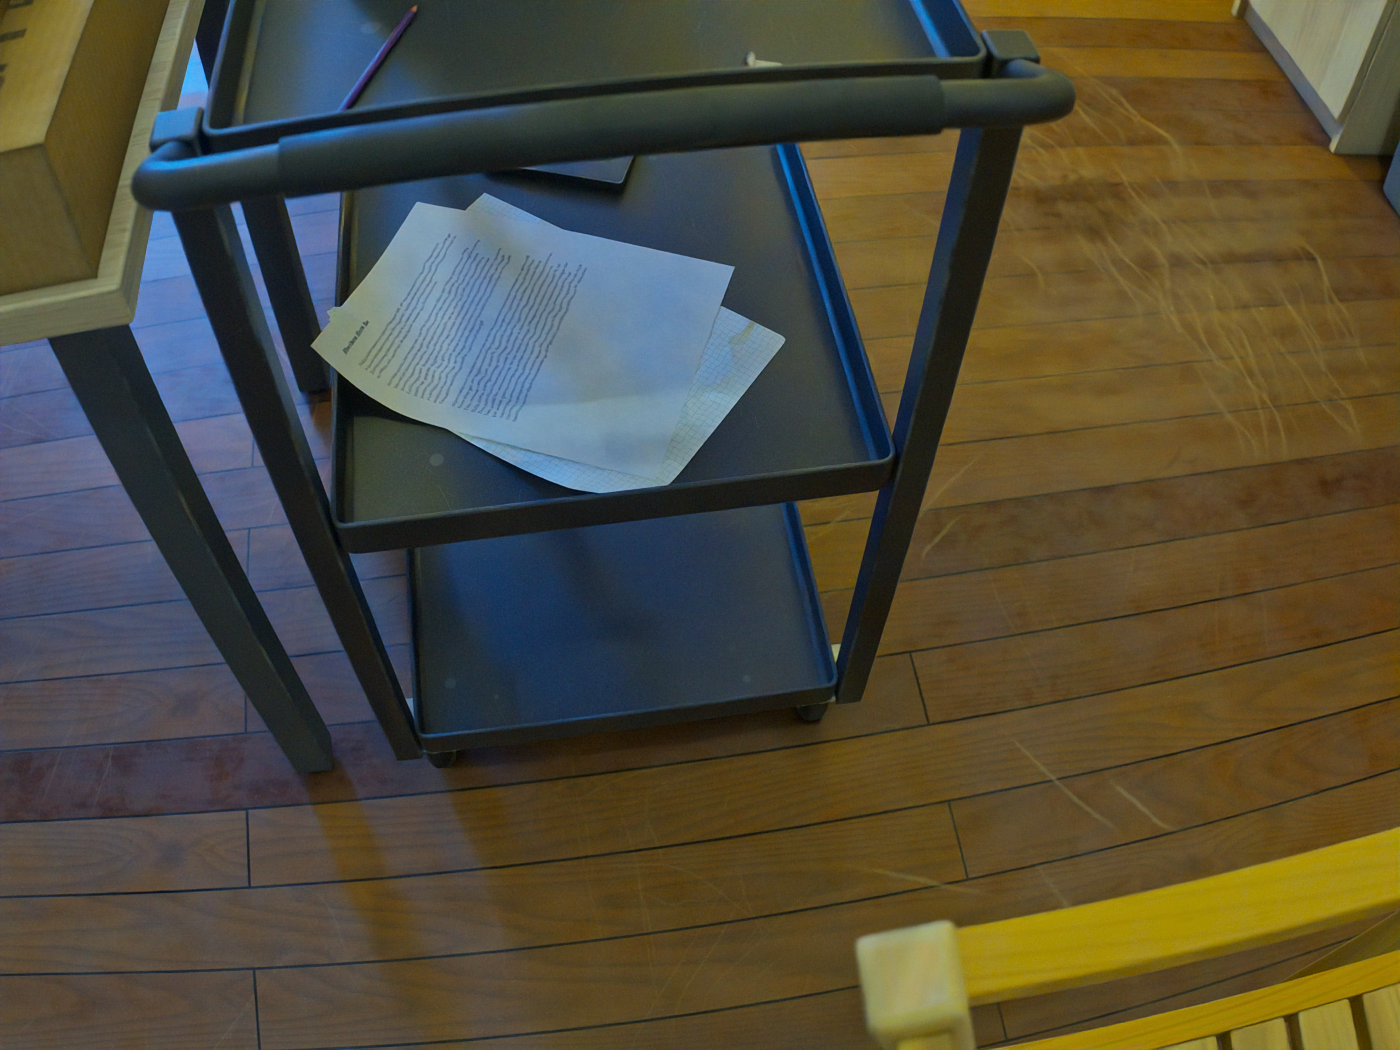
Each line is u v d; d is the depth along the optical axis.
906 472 0.884
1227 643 1.349
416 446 0.906
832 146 1.788
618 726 1.148
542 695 1.175
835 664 1.167
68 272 0.600
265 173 0.488
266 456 0.750
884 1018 0.378
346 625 0.927
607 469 0.899
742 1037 1.098
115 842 1.166
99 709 1.250
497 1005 1.105
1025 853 1.209
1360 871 0.554
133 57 0.679
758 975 1.133
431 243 1.021
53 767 1.206
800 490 0.880
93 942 1.101
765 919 1.166
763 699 1.151
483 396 0.932
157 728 1.243
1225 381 1.569
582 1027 1.097
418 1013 1.095
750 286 1.005
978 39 0.605
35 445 1.444
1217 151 1.843
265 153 0.489
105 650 1.291
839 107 0.515
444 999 1.105
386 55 0.637
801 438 0.922
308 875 1.166
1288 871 0.555
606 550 1.267
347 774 1.230
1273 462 1.497
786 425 0.928
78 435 1.456
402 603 1.345
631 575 1.252
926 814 1.231
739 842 1.210
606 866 1.191
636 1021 1.103
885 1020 0.378
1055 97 0.534
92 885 1.136
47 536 1.370
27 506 1.392
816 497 0.891
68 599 1.324
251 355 0.676
